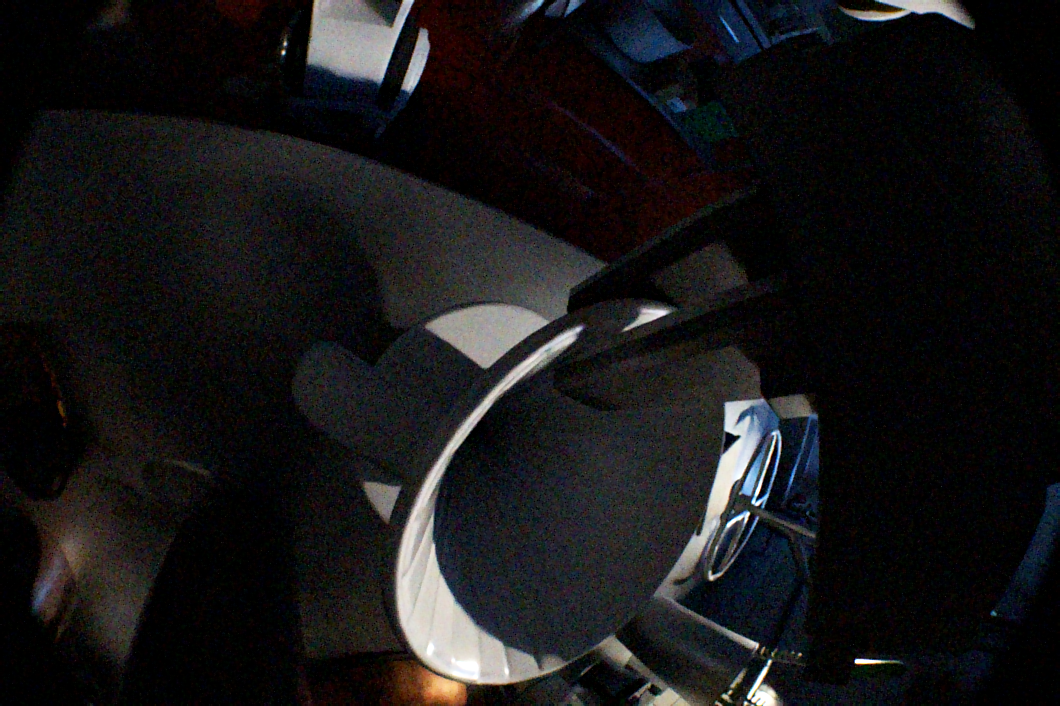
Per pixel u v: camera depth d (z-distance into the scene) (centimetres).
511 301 17.1
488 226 15.6
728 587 69.1
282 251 10.5
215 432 9.6
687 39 91.3
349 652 14.0
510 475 13.6
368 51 22.7
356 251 12.3
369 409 5.2
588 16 86.1
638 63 105.3
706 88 111.1
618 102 130.5
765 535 104.2
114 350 6.1
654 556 10.6
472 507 11.2
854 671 13.2
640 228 150.8
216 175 7.9
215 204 8.2
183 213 7.4
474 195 101.7
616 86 128.2
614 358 6.6
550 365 8.0
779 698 28.7
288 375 11.5
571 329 5.3
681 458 10.9
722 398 6.5
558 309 19.0
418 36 25.9
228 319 9.6
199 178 7.4
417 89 67.9
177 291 7.9
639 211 148.8
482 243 15.6
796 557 65.0
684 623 29.2
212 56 37.4
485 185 103.1
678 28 92.0
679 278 6.6
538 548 11.1
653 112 146.3
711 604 61.7
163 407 8.0
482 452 14.3
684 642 26.7
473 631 6.8
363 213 12.1
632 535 11.2
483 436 15.1
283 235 10.4
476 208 15.1
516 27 92.8
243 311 9.9
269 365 10.9
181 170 6.7
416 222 13.6
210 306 9.0
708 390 6.2
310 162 10.2
